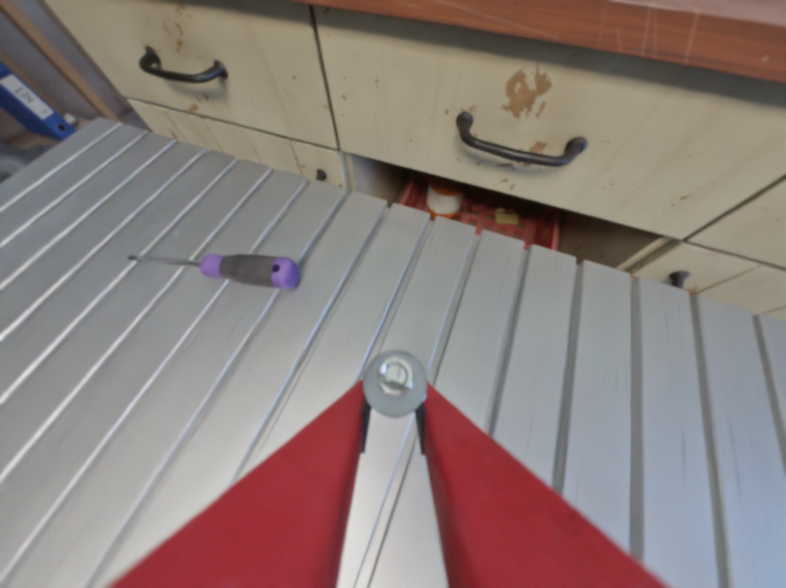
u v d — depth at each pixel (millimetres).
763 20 162
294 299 271
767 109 208
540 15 196
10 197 339
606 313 262
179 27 332
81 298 272
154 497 197
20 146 1280
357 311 264
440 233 308
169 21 330
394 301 282
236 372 238
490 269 285
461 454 51
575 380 233
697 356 250
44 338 253
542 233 640
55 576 177
